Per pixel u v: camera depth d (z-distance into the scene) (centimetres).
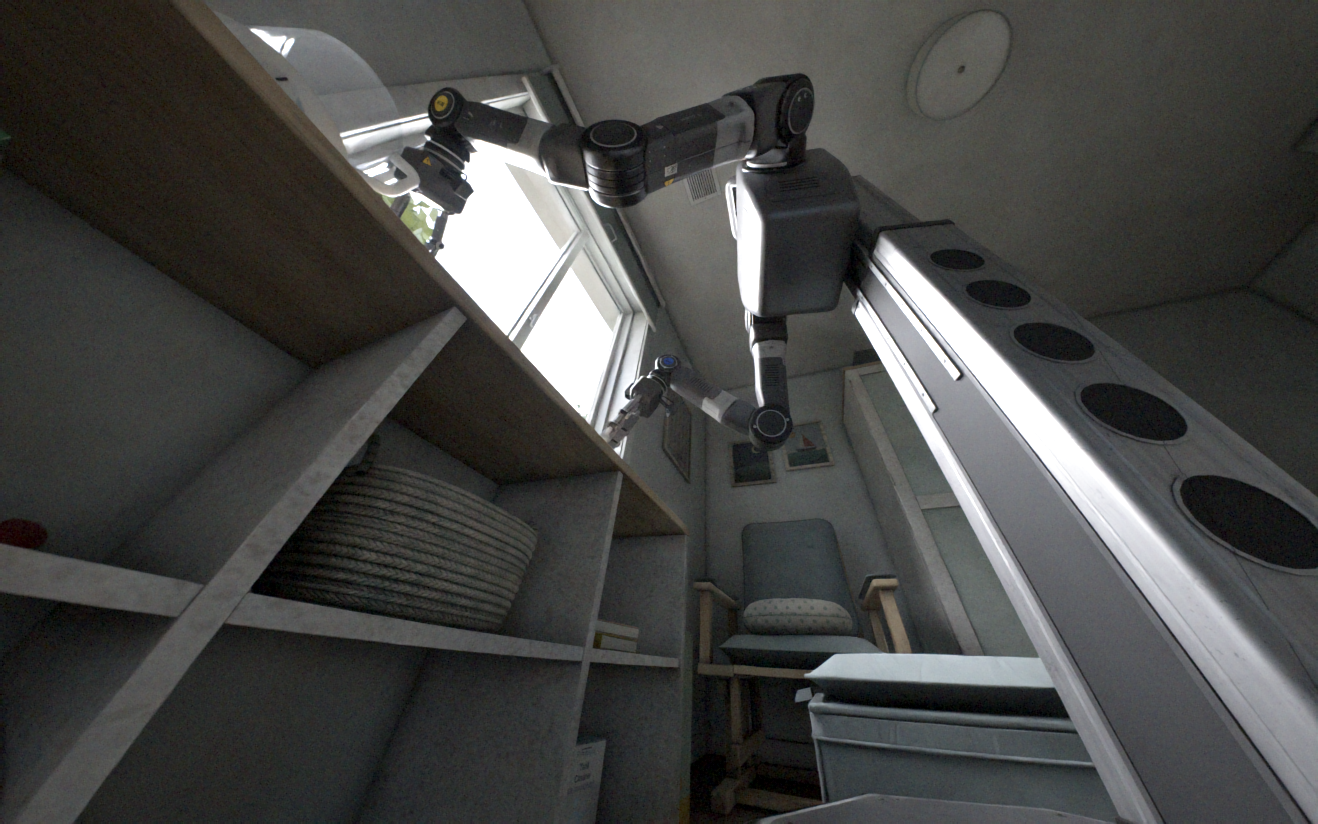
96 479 26.6
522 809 33.0
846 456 215.9
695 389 80.3
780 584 153.2
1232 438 20.2
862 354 207.9
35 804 10.4
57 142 22.8
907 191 165.5
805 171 55.6
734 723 100.5
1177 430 21.2
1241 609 14.8
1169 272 182.8
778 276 60.5
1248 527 16.9
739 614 179.8
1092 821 23.6
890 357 48.3
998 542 29.6
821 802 86.7
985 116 139.2
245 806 30.1
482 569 35.8
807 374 274.2
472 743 38.9
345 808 36.9
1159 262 179.1
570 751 35.6
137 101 20.7
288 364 41.0
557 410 46.8
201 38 18.2
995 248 183.2
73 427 26.0
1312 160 135.4
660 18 124.8
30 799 10.4
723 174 167.0
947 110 131.5
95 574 12.8
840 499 199.7
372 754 40.5
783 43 127.8
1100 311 207.0
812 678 51.6
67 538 24.7
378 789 39.0
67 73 19.5
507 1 111.6
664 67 136.3
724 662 167.8
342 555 27.2
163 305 31.9
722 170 165.6
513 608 49.3
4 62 18.9
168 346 31.9
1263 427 142.8
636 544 88.9
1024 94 132.1
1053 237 175.3
